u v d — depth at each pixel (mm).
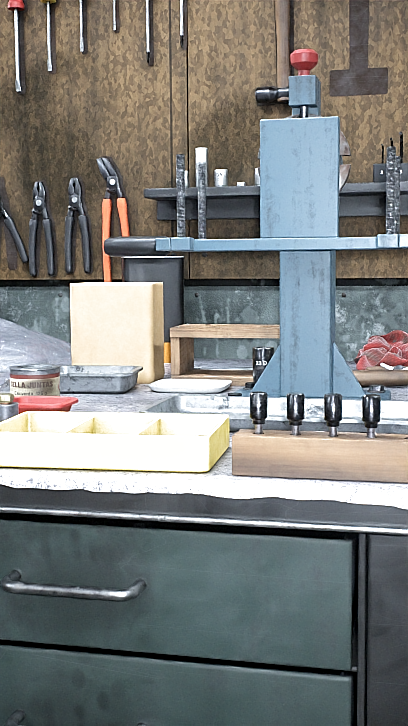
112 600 890
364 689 847
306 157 1145
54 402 1212
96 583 892
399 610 831
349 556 834
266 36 1763
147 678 890
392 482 814
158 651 885
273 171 1156
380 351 1692
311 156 1143
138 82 1828
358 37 1725
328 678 849
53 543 898
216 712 877
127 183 1854
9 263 1926
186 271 1844
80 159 1871
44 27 1861
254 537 852
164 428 983
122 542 882
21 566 909
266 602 856
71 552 895
